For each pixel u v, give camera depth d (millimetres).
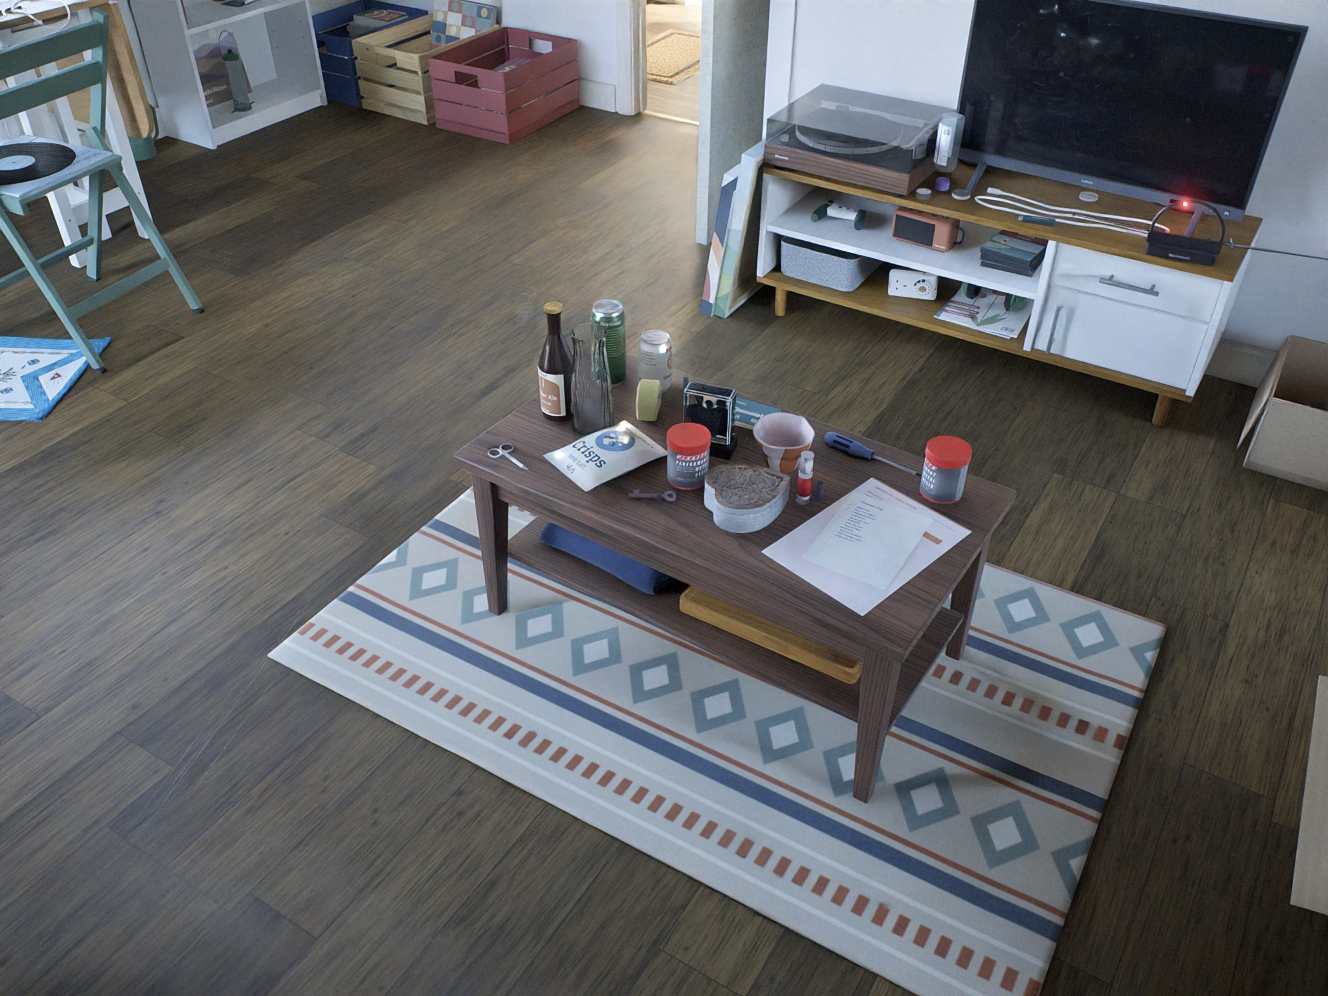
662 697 2132
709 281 3239
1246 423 2772
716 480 1923
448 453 2757
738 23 3361
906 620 1728
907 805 1942
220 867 1843
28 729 2070
